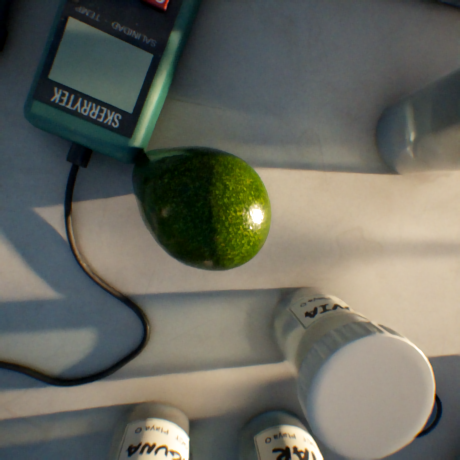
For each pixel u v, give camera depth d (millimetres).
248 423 267
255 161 243
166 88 214
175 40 201
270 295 256
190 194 147
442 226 266
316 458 223
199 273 248
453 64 251
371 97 247
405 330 273
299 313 218
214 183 147
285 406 269
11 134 222
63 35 191
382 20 241
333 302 219
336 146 248
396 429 168
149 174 170
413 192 260
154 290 245
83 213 233
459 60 252
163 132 233
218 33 229
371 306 267
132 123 201
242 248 155
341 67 242
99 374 245
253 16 231
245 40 232
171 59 204
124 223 237
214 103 235
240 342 258
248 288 254
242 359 260
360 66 243
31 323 238
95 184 232
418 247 266
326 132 246
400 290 269
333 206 254
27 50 217
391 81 247
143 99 200
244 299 254
